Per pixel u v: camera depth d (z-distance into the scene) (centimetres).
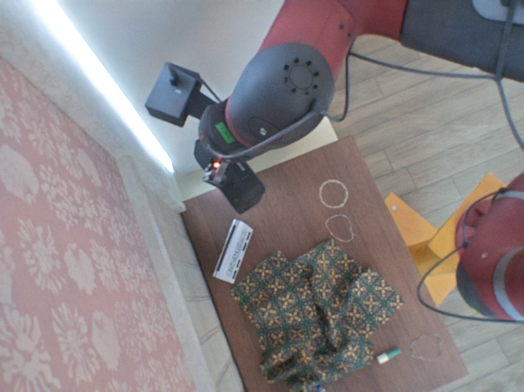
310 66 42.7
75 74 49.8
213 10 60.3
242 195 70.3
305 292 97.1
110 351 33.2
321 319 98.0
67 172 39.8
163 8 56.2
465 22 42.5
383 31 48.7
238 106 46.3
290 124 43.7
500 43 41.9
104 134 53.7
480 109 201.6
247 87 44.1
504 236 70.2
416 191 193.3
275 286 99.0
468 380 176.7
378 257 101.7
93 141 53.6
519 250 61.0
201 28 62.9
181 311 56.9
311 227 103.2
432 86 204.0
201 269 104.8
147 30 58.9
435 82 204.5
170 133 91.5
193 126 92.7
